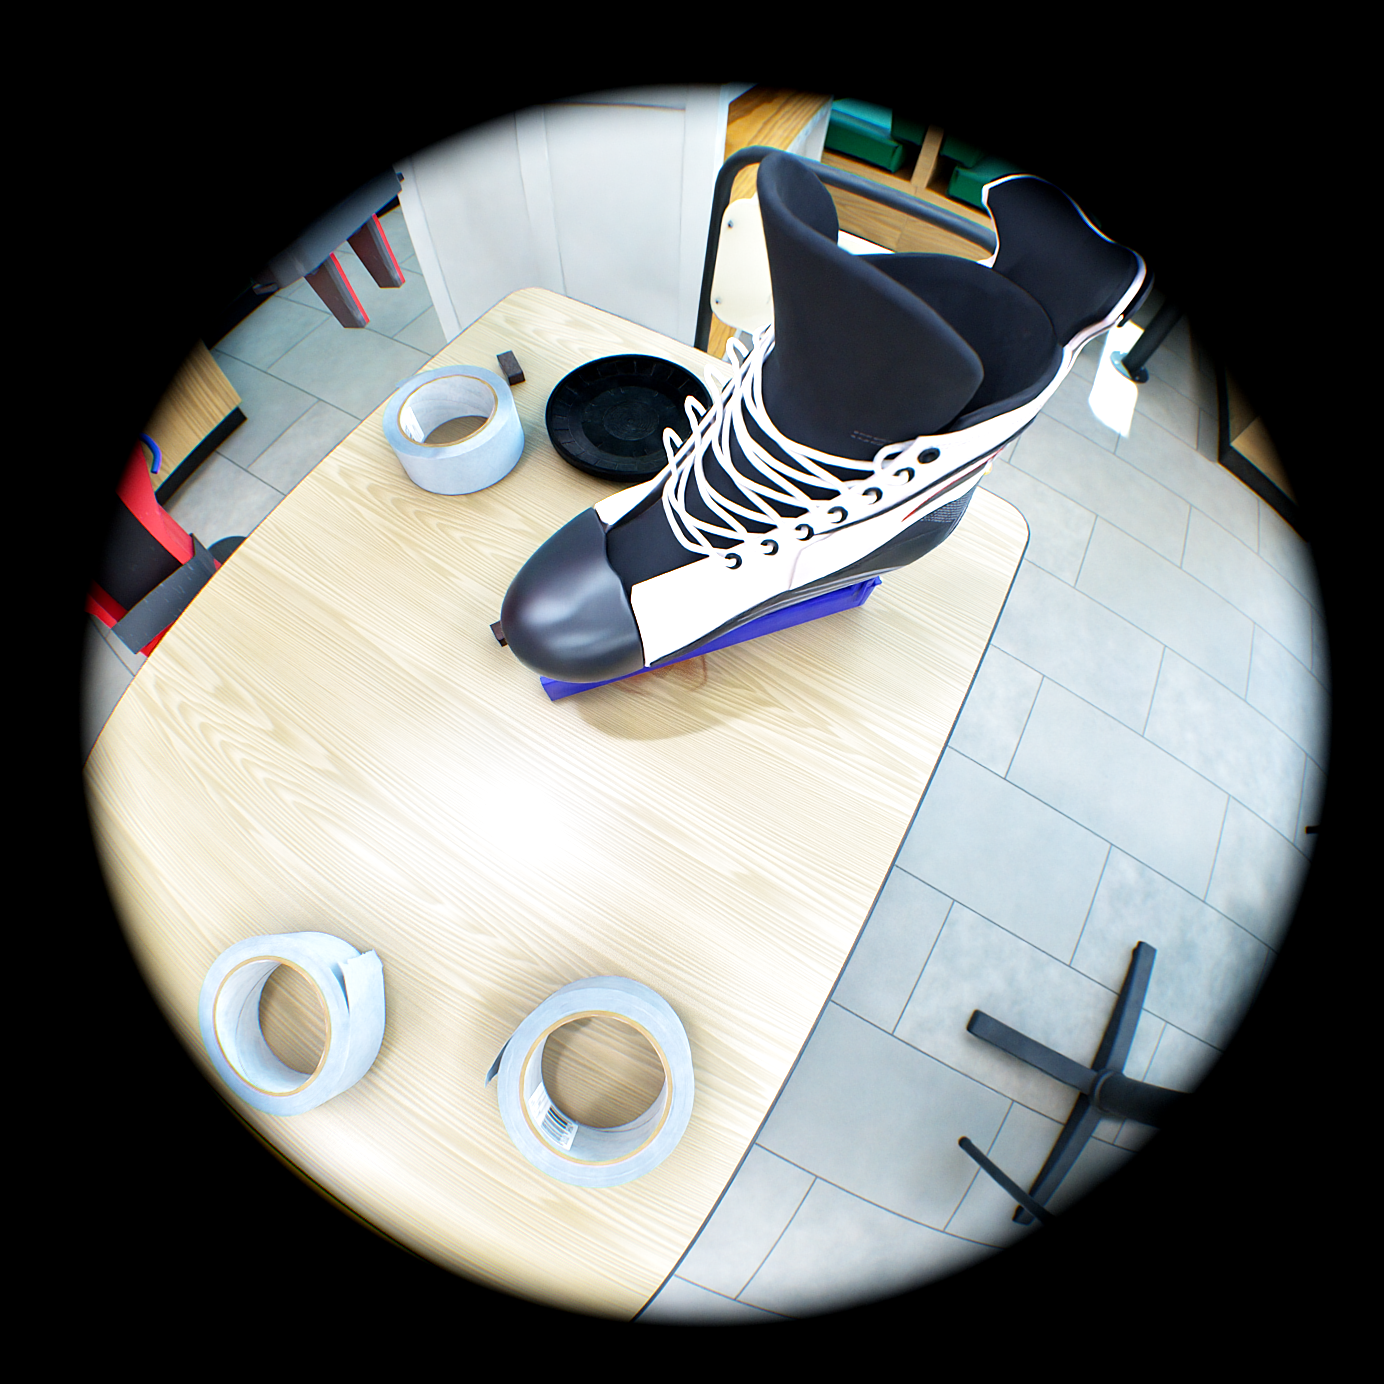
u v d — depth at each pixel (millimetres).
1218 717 1280
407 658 402
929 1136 947
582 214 813
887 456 208
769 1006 343
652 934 353
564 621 276
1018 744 1216
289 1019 317
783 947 355
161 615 434
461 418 480
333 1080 272
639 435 475
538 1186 299
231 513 1282
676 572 264
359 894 347
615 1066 326
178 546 423
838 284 144
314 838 356
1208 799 1204
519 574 293
